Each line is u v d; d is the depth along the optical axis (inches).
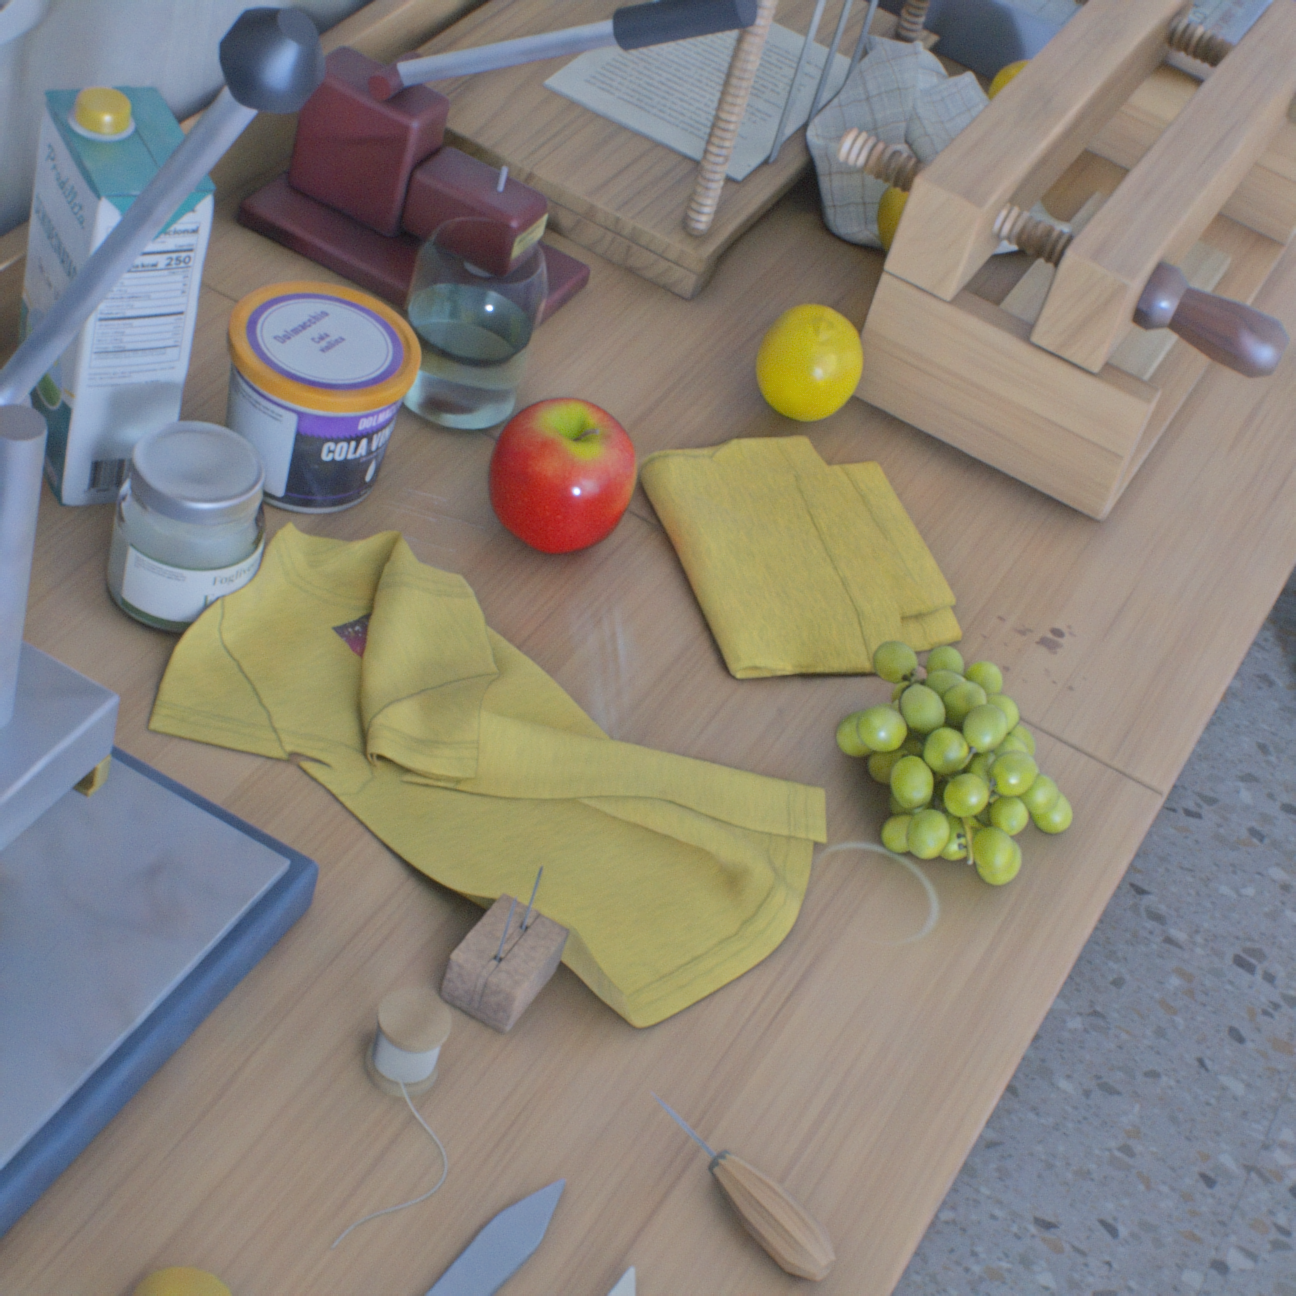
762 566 58.38
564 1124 46.69
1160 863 108.91
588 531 56.80
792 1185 46.95
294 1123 45.28
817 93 70.79
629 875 51.33
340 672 53.48
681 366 64.42
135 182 50.97
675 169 68.37
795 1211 45.32
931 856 52.46
